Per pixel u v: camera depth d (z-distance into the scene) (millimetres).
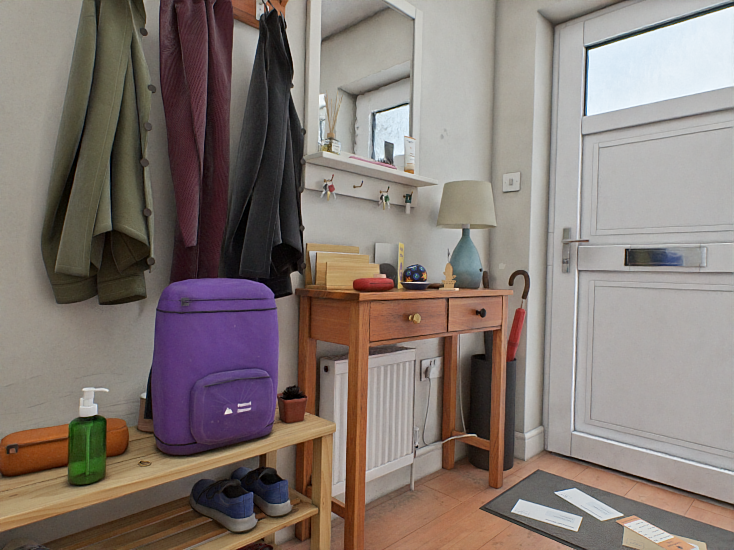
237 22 1327
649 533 1559
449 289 1651
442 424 2059
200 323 963
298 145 1297
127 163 981
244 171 1224
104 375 1109
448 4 2027
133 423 1158
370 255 1729
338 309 1379
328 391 1515
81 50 941
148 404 1038
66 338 1052
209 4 1160
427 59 1935
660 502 1797
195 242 1129
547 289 2294
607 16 2090
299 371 1491
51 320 1031
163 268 1199
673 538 1533
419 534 1537
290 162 1285
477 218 1786
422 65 1913
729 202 1802
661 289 1961
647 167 2001
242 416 997
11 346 982
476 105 2202
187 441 954
